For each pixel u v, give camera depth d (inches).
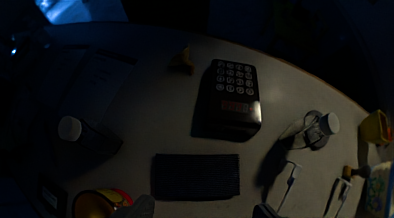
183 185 8.26
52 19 72.89
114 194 6.90
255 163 9.40
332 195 8.38
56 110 10.10
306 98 11.10
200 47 12.24
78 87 10.79
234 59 11.95
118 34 12.81
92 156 9.13
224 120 8.83
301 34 37.33
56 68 11.55
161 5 21.78
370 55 14.53
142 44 12.29
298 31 37.69
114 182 8.69
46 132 9.05
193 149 9.61
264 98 10.90
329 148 9.72
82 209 6.23
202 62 11.72
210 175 8.56
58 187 7.81
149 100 10.58
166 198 8.57
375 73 13.48
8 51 11.98
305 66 33.52
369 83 15.60
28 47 9.58
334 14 26.00
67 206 7.63
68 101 10.36
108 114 10.16
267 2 73.71
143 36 12.63
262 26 63.91
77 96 10.52
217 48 12.27
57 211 6.84
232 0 70.92
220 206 8.49
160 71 11.36
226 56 12.01
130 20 27.54
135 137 9.72
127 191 8.56
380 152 9.38
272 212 2.98
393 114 9.16
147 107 10.41
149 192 8.64
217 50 12.19
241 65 10.71
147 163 9.22
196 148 9.64
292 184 7.11
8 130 8.88
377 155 9.28
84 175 8.64
